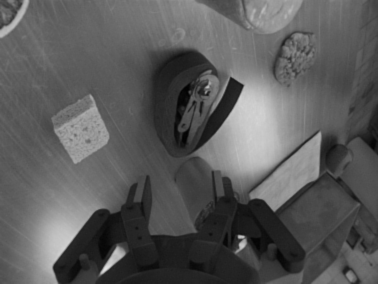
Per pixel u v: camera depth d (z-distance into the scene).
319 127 0.701
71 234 0.473
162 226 0.591
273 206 0.803
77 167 0.405
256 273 0.152
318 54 0.538
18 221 0.400
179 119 0.406
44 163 0.373
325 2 0.468
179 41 0.377
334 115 0.710
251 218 0.198
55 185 0.402
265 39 0.449
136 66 0.366
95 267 0.170
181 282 0.114
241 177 0.637
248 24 0.289
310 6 0.456
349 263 5.175
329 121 0.713
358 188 3.132
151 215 0.552
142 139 0.438
